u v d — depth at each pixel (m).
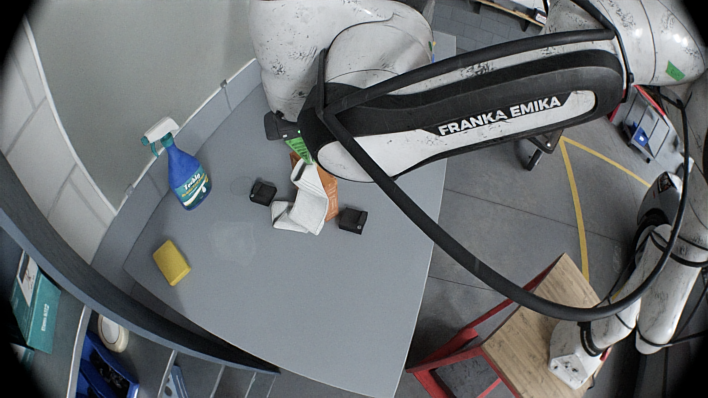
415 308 0.561
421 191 0.750
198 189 0.672
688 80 0.056
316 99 0.183
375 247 0.649
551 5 0.123
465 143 0.182
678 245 0.142
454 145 0.185
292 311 0.550
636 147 2.587
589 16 0.094
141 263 0.577
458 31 3.303
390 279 0.602
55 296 0.166
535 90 0.127
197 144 0.824
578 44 0.105
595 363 0.345
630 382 0.762
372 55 0.194
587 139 2.457
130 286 0.598
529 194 1.918
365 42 0.200
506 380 0.452
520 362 0.459
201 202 0.701
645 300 0.210
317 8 0.190
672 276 0.145
